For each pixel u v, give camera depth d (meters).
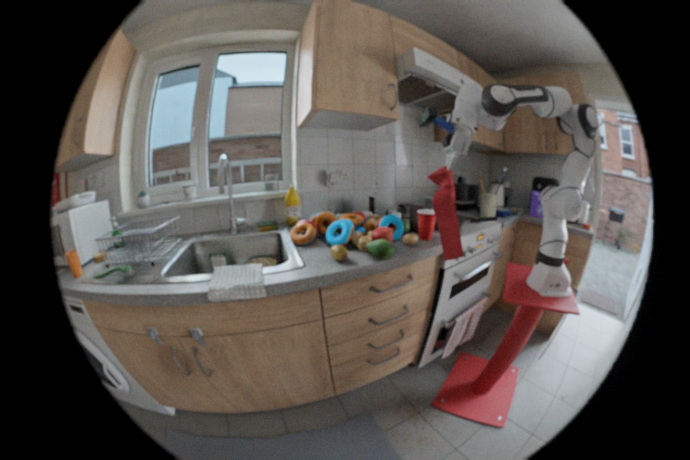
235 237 0.778
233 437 0.363
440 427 0.486
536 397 0.383
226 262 0.693
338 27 0.605
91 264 0.261
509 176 1.575
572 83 0.522
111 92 0.277
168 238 0.691
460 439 0.371
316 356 0.574
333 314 0.565
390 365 0.780
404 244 0.680
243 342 0.452
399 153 1.236
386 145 1.184
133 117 0.543
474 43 0.987
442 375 0.838
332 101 0.686
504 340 0.576
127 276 0.299
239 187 1.008
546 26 0.352
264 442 0.396
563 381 0.343
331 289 0.544
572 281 0.654
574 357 0.440
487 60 1.174
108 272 0.254
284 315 0.496
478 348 0.975
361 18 0.630
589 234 0.560
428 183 1.396
